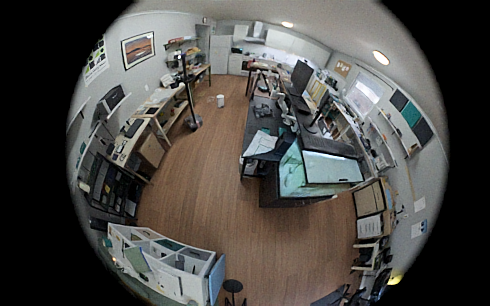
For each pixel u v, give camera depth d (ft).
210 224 3.771
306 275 2.691
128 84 2.126
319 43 8.761
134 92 2.748
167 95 4.206
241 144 6.438
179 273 0.954
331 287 1.804
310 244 3.806
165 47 3.293
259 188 4.937
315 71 12.523
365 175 6.084
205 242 3.242
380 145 4.923
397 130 3.063
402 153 2.864
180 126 6.284
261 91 5.593
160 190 3.888
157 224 2.929
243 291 2.018
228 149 6.073
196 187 4.538
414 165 1.733
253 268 2.907
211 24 6.342
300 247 3.704
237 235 3.746
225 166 5.474
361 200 4.794
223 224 3.906
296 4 1.787
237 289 2.027
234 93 9.623
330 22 2.250
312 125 2.639
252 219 4.281
